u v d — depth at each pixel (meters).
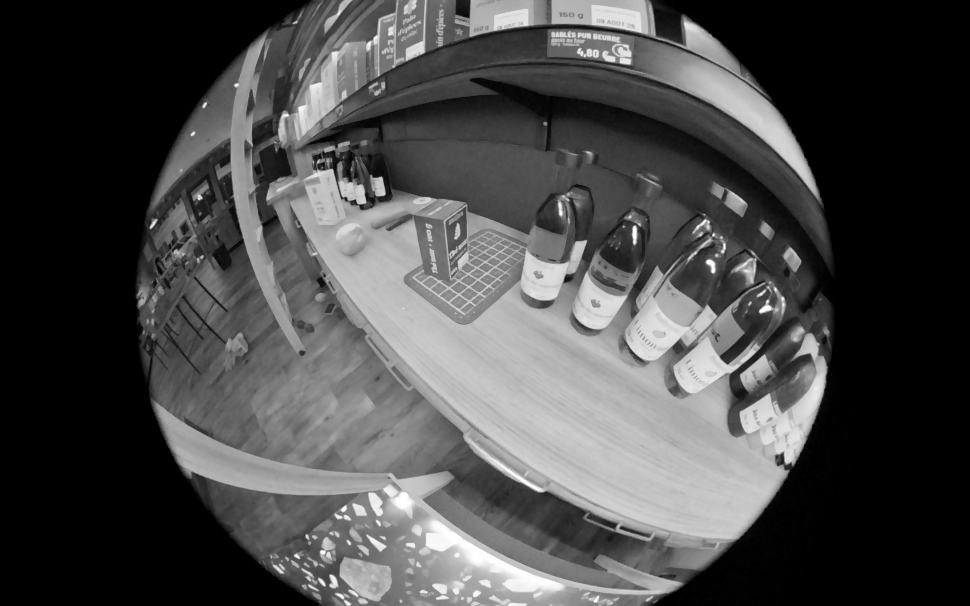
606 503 0.152
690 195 0.226
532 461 0.203
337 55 0.172
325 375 1.018
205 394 0.592
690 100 0.052
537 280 0.311
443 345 0.313
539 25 0.056
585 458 0.200
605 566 0.269
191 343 0.829
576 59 0.070
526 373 0.285
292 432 0.733
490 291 0.387
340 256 0.471
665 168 0.233
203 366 0.747
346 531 0.147
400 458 0.773
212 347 0.921
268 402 0.806
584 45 0.057
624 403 0.245
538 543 0.489
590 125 0.274
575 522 0.546
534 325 0.341
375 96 0.188
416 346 0.310
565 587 0.087
